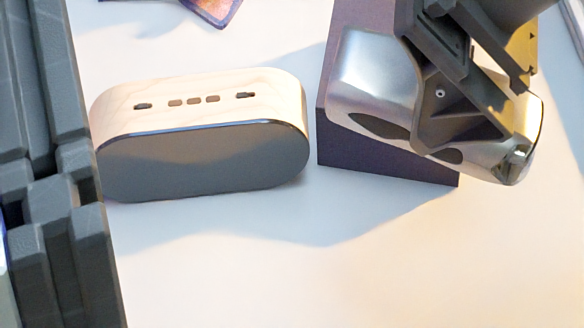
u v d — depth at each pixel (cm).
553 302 111.7
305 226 116.0
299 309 112.5
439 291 112.7
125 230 116.6
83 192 29.3
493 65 122.6
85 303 29.4
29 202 28.7
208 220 116.7
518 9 89.7
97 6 127.6
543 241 114.3
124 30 126.2
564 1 123.6
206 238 115.9
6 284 28.3
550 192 116.4
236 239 115.8
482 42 90.6
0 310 28.7
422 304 112.2
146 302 113.4
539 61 122.6
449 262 113.9
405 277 113.4
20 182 28.9
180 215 117.1
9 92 30.0
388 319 111.8
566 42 123.4
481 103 91.8
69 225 28.5
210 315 112.7
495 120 92.5
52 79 30.1
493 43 90.6
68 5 127.8
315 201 117.1
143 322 112.6
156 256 115.4
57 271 29.2
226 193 117.8
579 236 114.4
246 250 115.2
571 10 122.4
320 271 114.0
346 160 117.6
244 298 113.2
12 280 28.4
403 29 88.4
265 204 117.2
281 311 112.5
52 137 29.5
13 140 29.4
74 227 28.4
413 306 112.2
